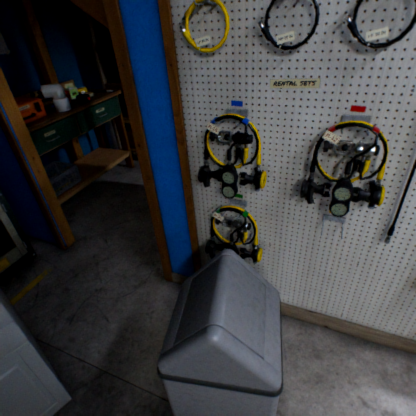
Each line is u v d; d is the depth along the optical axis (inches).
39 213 88.24
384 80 36.37
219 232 62.56
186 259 71.96
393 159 40.93
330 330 64.11
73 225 103.67
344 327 62.23
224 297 33.14
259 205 54.49
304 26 36.63
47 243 96.53
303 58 38.59
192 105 48.76
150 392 56.67
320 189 43.99
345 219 48.99
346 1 33.71
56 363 62.88
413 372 55.85
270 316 37.48
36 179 79.69
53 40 115.18
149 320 69.74
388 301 54.71
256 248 56.56
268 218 55.31
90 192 121.88
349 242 51.11
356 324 60.99
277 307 39.77
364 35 34.75
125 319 70.48
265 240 58.62
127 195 117.63
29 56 107.69
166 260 74.37
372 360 58.25
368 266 52.25
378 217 46.48
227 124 48.11
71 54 123.63
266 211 54.60
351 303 58.65
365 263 52.16
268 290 40.41
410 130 38.19
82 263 87.50
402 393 53.12
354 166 40.47
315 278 58.83
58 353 64.71
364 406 51.94
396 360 57.89
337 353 59.92
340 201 41.78
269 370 31.97
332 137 38.79
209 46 42.51
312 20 35.97
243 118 43.45
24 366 46.72
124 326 68.94
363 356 59.02
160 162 58.14
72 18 121.16
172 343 34.93
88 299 76.29
